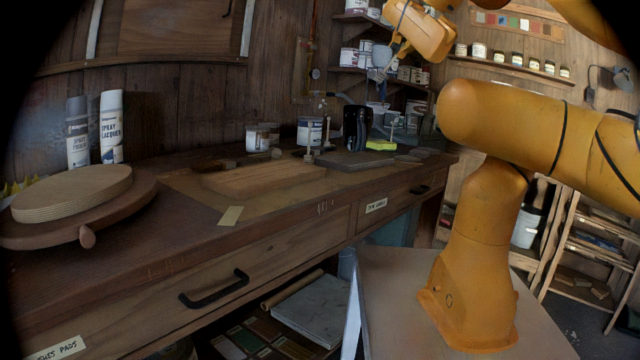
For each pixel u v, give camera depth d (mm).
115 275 260
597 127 223
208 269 406
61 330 225
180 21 673
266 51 1005
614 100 1281
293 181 590
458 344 421
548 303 1706
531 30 1497
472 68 1897
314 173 638
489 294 427
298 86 1192
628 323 1308
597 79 1318
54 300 198
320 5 1112
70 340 236
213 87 893
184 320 389
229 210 448
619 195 212
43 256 256
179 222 395
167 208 437
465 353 413
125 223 373
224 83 921
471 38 1809
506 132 338
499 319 416
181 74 777
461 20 1793
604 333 1328
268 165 656
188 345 750
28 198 275
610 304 1356
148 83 699
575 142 254
